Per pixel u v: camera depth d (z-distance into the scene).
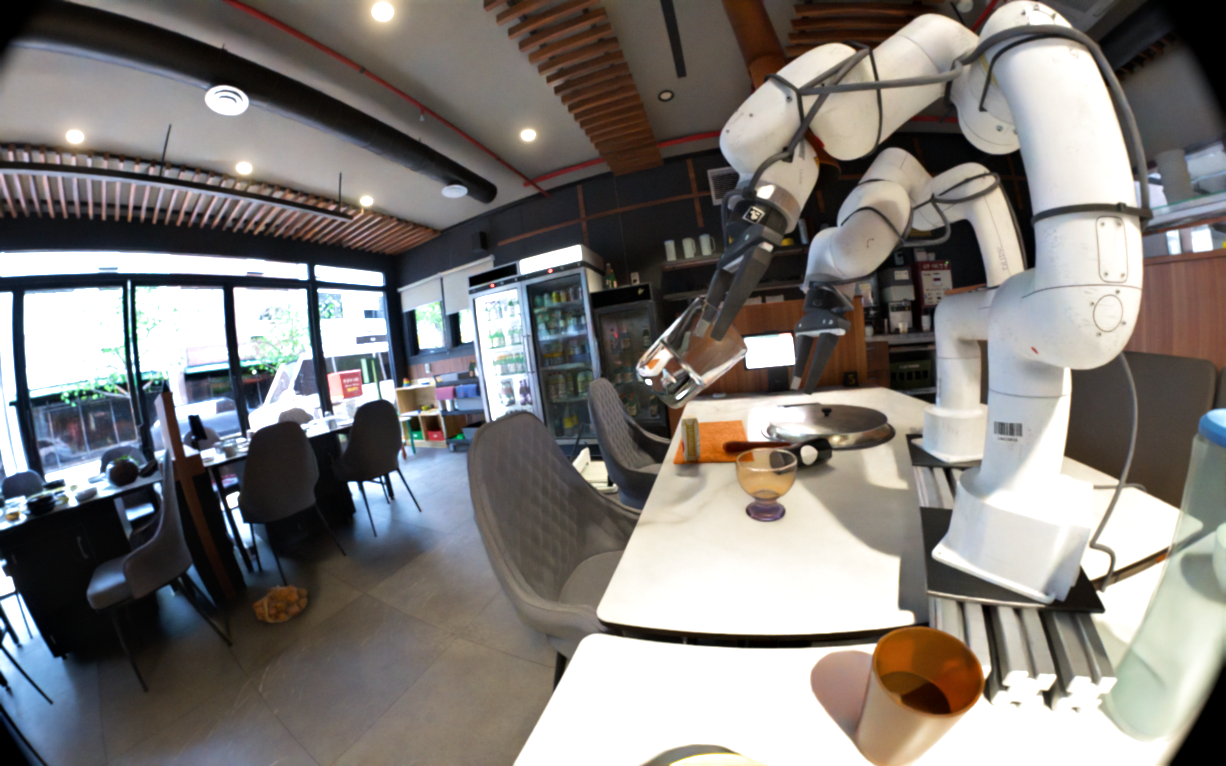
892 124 0.211
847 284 0.392
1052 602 0.115
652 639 0.544
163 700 0.388
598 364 2.842
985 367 0.922
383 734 0.604
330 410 3.362
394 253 4.158
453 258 3.993
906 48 0.159
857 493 0.472
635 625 0.308
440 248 4.046
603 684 0.237
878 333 2.542
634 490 1.191
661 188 3.042
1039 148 0.085
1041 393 0.152
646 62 1.642
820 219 2.593
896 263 2.388
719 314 0.297
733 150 0.275
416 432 4.272
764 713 0.180
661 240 3.132
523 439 0.797
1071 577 0.107
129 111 0.571
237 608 0.994
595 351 2.874
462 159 2.502
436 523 2.030
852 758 0.121
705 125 2.385
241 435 2.361
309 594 1.212
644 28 1.354
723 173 2.802
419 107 1.648
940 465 0.399
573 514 0.893
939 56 0.145
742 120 0.255
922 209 0.376
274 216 2.370
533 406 3.143
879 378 2.156
